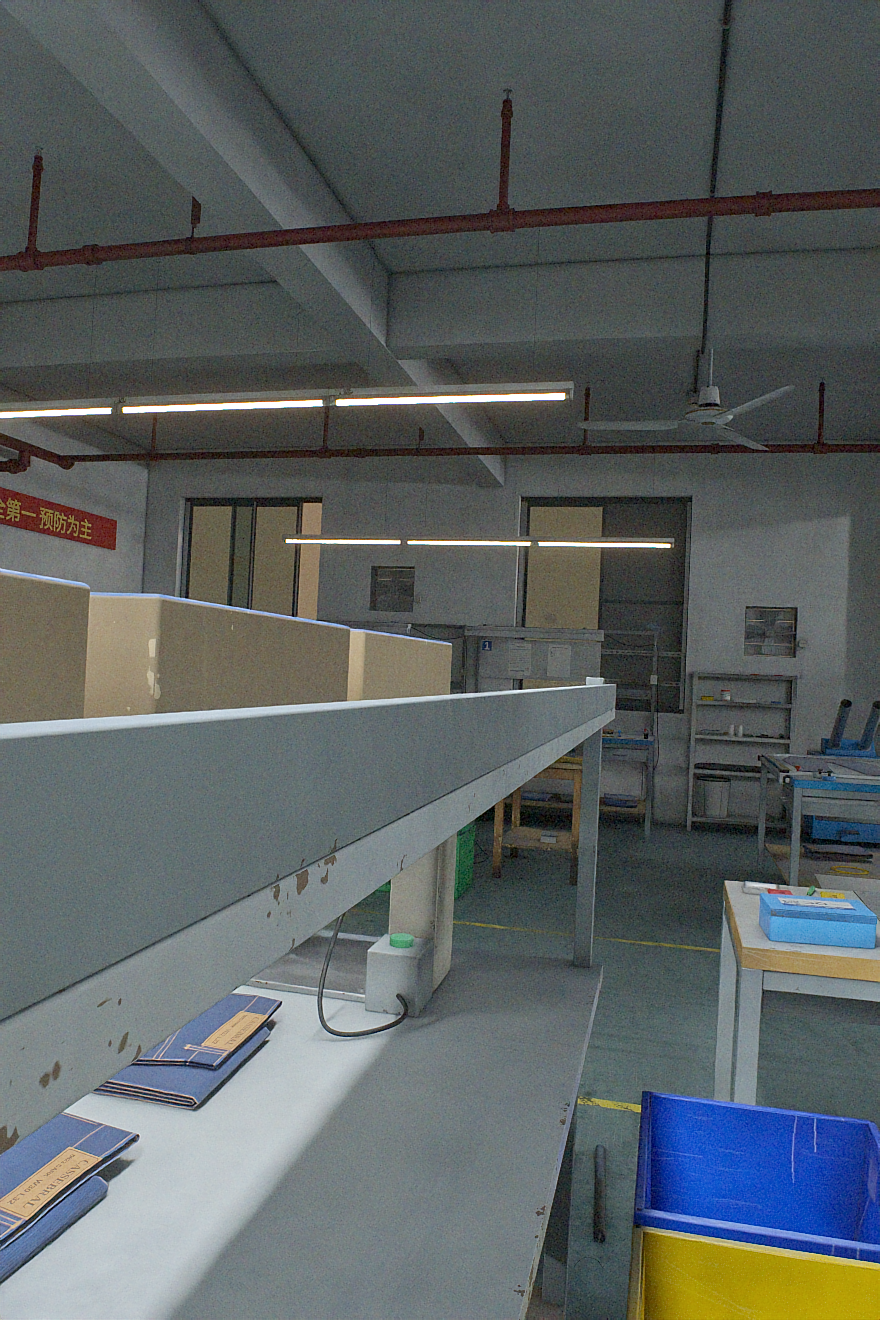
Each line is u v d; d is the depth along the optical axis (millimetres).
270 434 8802
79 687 238
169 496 9596
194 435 8962
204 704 298
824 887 4967
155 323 5412
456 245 4684
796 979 1703
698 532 8283
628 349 4909
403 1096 1057
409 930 1408
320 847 239
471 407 7213
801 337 4598
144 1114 981
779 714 8074
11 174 4117
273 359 5340
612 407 7405
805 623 8040
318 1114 1004
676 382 6695
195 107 2978
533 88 3363
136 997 156
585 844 1568
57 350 5575
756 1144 1471
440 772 364
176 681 280
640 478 8421
